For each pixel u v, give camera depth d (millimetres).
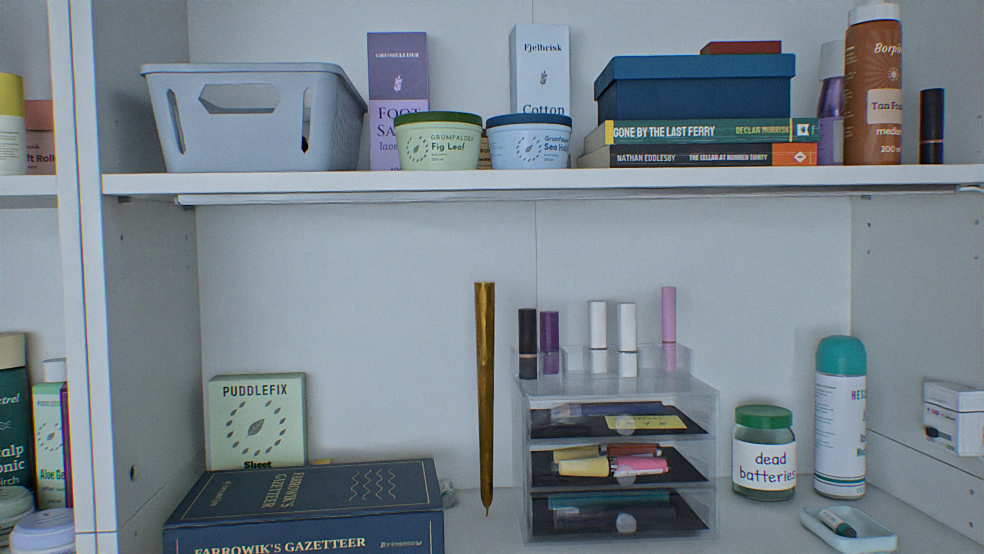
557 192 658
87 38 598
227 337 865
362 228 871
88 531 620
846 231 920
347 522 669
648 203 898
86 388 613
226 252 860
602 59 883
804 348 924
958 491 743
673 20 888
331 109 643
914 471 811
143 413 685
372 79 800
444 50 867
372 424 885
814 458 865
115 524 622
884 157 707
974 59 708
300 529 664
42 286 845
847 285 924
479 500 857
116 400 627
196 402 841
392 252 876
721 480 910
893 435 846
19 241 840
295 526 663
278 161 642
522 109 817
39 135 744
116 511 622
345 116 715
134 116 681
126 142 661
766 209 910
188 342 818
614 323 903
